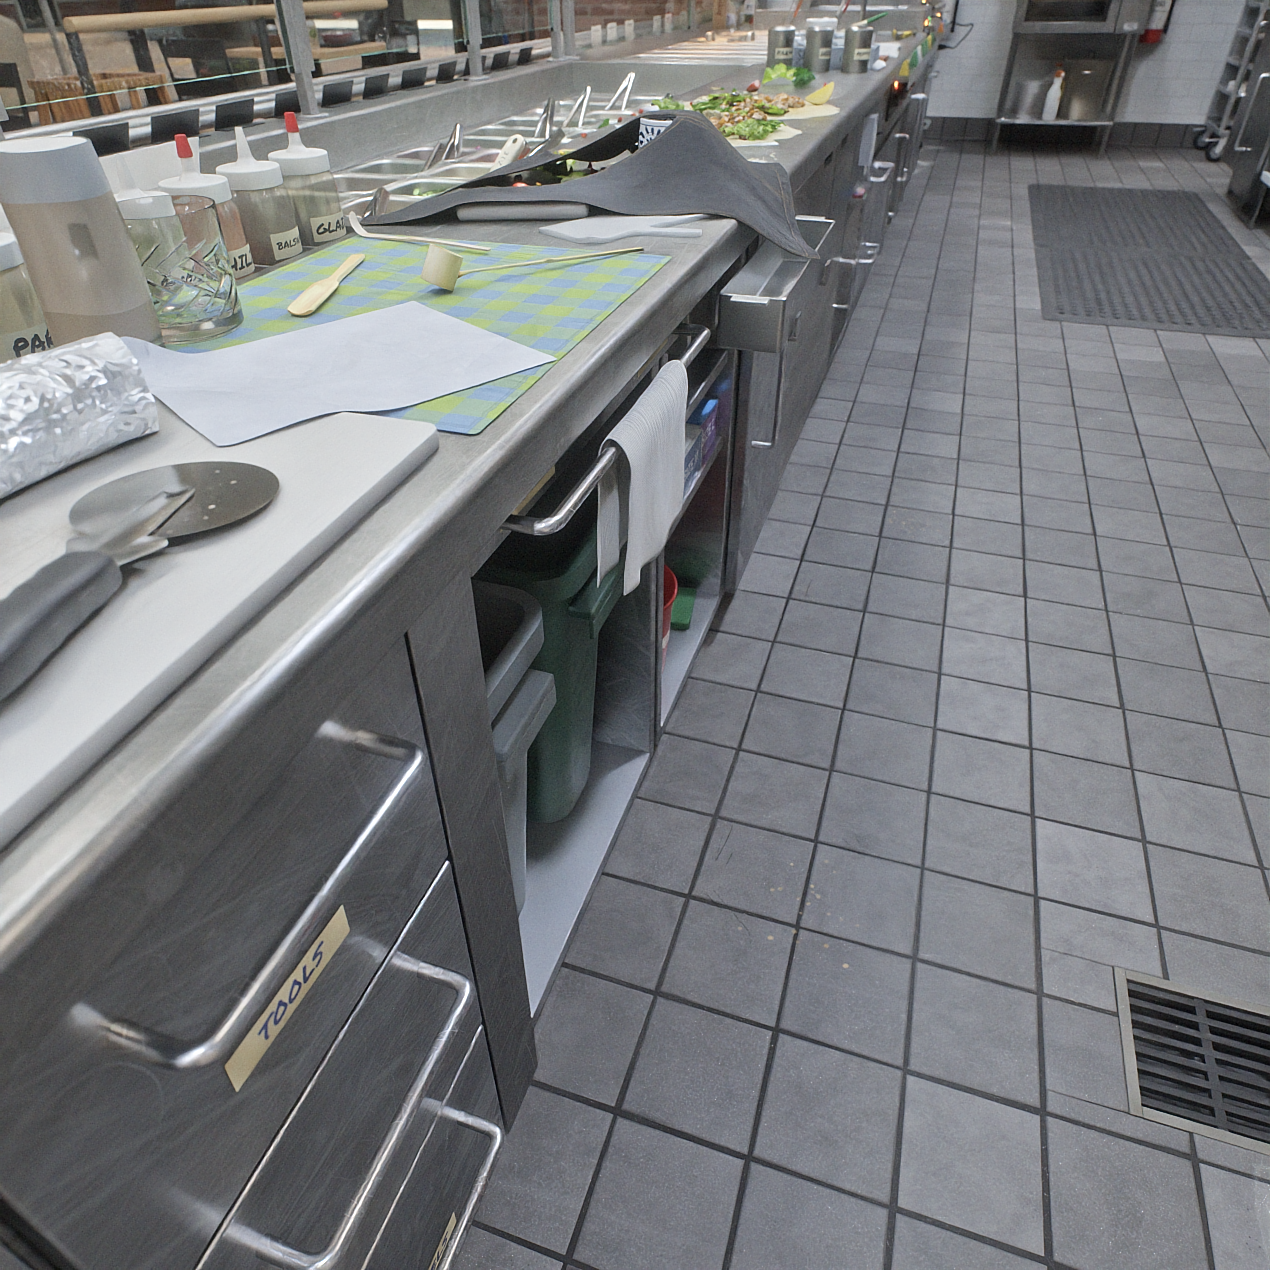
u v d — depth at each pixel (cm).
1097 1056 108.2
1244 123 443.7
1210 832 135.7
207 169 147.7
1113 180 533.4
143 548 39.9
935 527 209.6
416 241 92.5
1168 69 599.3
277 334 70.5
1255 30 532.8
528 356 65.5
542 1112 103.7
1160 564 195.8
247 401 56.3
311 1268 47.9
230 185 85.9
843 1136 101.2
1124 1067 107.2
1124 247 404.8
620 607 119.0
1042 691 162.3
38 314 66.8
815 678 165.8
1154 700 159.9
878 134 251.0
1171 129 616.4
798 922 124.0
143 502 44.8
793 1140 100.9
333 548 44.6
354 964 53.2
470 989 60.9
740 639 175.7
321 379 62.4
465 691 61.5
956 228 442.6
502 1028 83.4
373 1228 63.2
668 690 145.0
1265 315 327.1
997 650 171.9
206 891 39.1
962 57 631.8
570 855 118.3
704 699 161.5
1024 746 151.2
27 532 43.8
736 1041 110.2
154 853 31.8
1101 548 201.3
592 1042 110.4
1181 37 587.9
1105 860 131.7
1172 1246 92.1
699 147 107.8
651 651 122.1
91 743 32.2
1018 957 119.1
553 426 59.8
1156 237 418.5
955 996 114.7
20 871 28.8
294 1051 48.6
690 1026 111.8
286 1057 47.9
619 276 82.6
